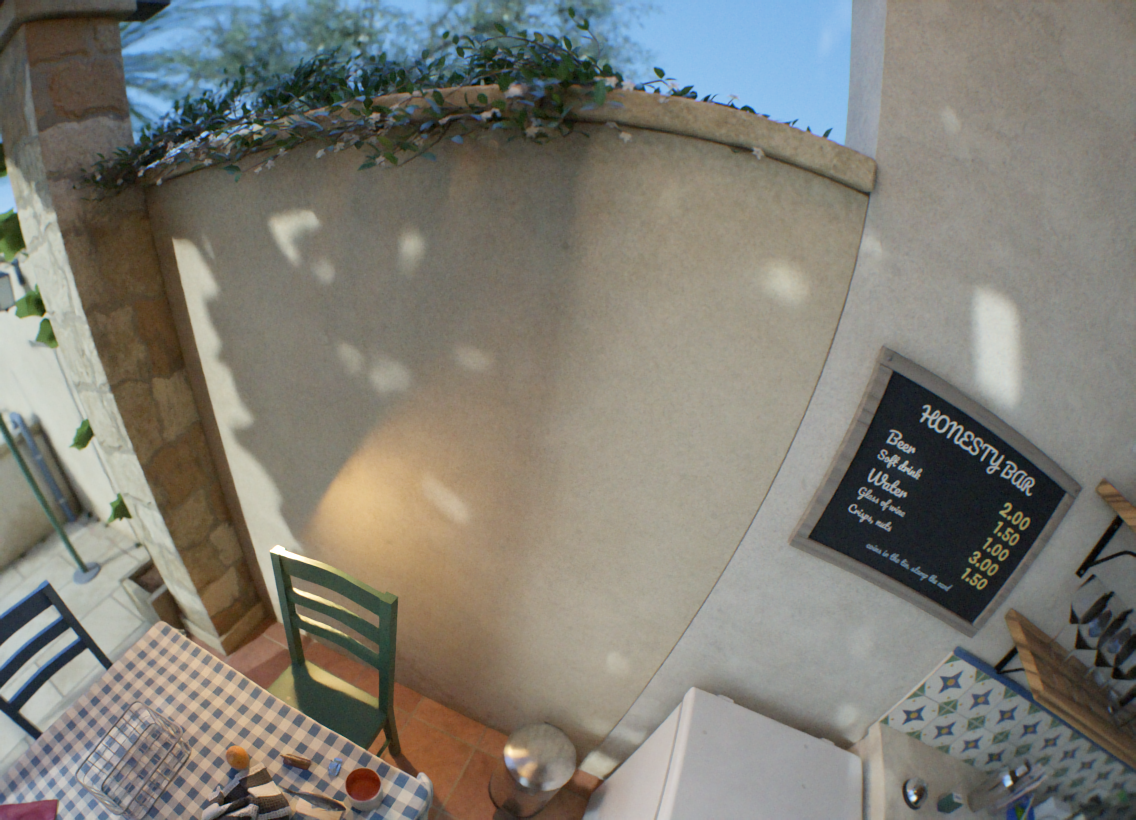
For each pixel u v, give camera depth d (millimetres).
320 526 1573
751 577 813
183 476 1580
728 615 902
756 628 872
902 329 367
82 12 433
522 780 1322
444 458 1101
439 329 878
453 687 1785
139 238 1035
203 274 1088
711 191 443
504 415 934
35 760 1003
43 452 2747
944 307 288
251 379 1277
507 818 1522
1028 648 313
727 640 941
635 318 655
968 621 476
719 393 648
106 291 1038
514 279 726
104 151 795
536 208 615
